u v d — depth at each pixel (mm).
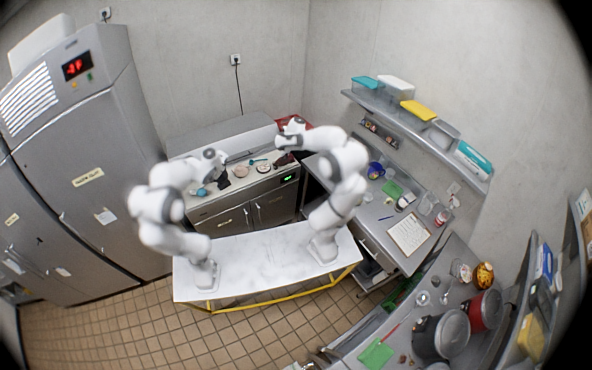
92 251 888
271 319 1419
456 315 495
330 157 646
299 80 2008
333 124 1917
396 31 945
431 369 432
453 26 604
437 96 915
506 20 290
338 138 701
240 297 1553
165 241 545
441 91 877
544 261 233
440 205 1111
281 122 2270
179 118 1574
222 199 1280
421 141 889
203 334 1260
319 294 1590
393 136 1342
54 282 707
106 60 486
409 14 798
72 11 462
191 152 1338
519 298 377
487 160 676
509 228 623
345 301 1527
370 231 1098
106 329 1020
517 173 549
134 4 764
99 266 975
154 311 1326
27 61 212
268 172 1431
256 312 1460
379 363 548
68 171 564
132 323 1173
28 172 384
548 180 339
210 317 1388
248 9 1248
